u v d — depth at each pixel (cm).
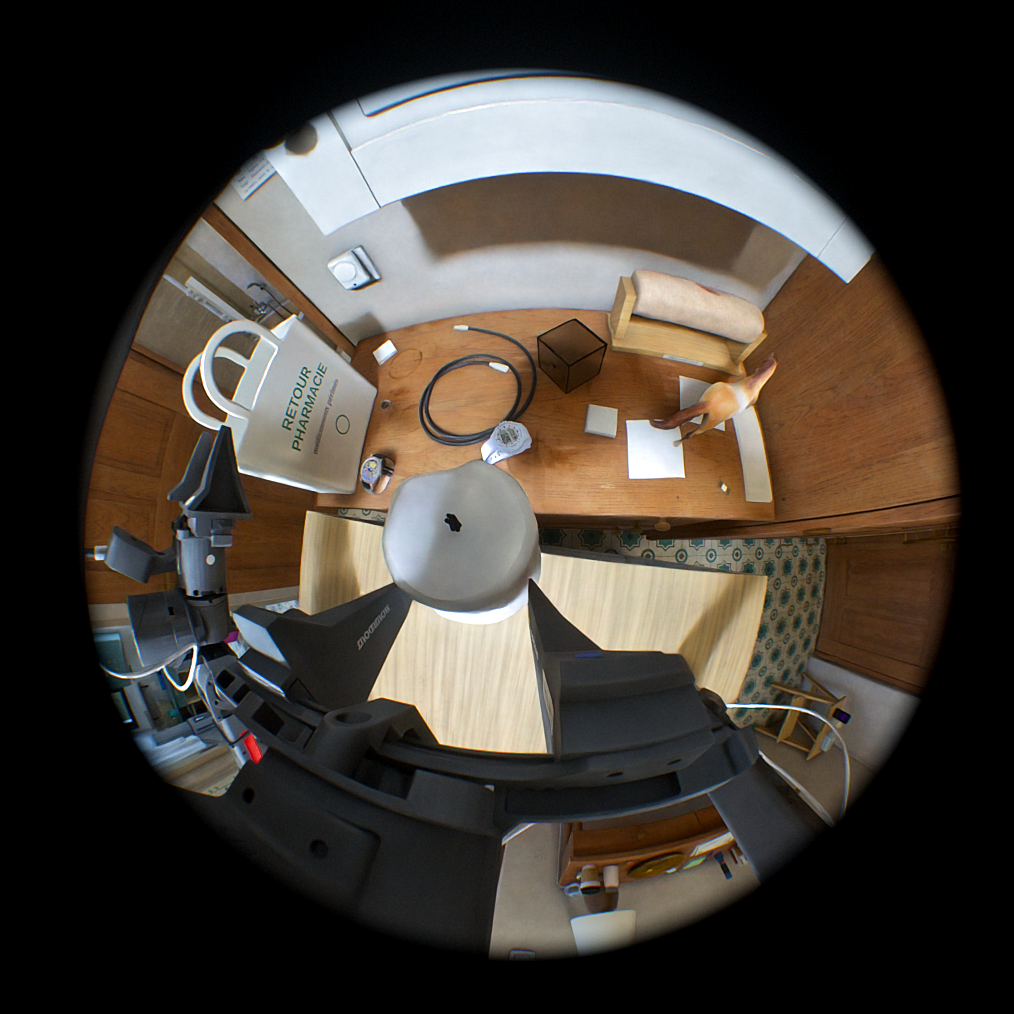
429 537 10.3
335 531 37.5
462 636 33.2
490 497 10.9
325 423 31.9
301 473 28.5
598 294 36.7
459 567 9.0
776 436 32.2
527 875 33.2
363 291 33.1
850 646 56.8
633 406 37.4
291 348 21.6
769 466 33.2
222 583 12.9
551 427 38.5
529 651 32.0
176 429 33.8
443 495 11.3
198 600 10.0
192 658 8.0
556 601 32.4
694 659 28.8
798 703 66.9
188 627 8.2
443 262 30.1
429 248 26.6
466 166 6.9
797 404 25.2
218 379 50.4
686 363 37.1
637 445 36.6
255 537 77.7
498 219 22.2
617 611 31.3
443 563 9.4
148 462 23.8
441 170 7.0
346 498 41.6
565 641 6.7
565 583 32.5
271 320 138.4
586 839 39.0
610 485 36.5
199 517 8.7
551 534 121.7
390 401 40.8
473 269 32.4
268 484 84.8
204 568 10.9
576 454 37.6
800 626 94.1
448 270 32.1
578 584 32.3
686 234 18.7
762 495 32.6
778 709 87.0
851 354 10.7
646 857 26.1
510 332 41.6
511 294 38.8
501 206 19.8
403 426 41.7
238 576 66.5
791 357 23.4
